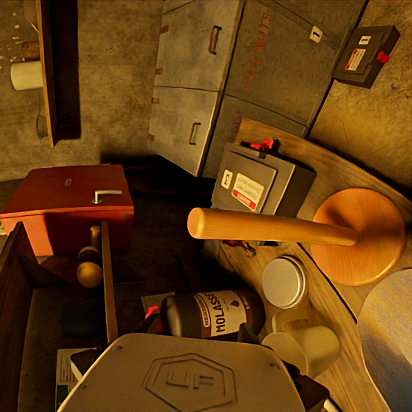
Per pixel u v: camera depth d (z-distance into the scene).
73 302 0.508
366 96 0.394
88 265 0.537
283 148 0.328
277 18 0.341
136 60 0.862
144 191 1.231
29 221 0.686
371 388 0.168
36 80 0.770
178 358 0.087
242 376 0.068
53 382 0.510
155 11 0.620
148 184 1.397
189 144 0.902
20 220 0.674
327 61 0.423
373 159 0.467
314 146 0.253
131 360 0.089
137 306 0.706
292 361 0.348
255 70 0.528
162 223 1.059
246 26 0.390
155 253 0.894
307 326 0.318
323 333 0.277
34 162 1.334
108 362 0.089
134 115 1.165
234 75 0.558
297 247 0.342
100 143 1.308
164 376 0.076
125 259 0.856
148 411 0.056
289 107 0.640
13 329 0.508
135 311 0.692
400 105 0.286
